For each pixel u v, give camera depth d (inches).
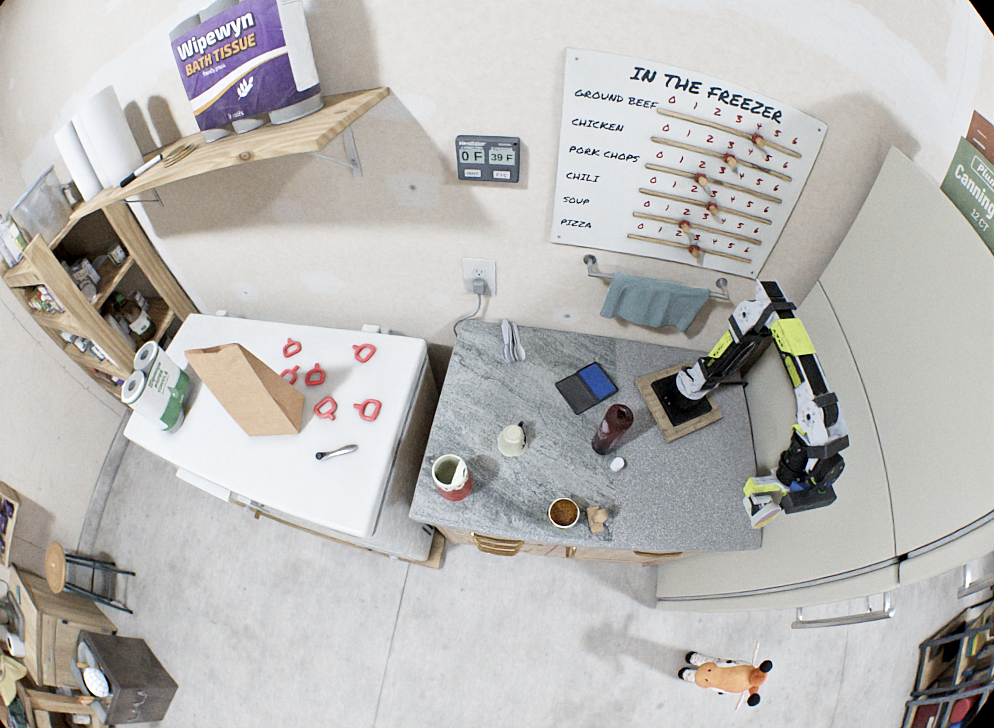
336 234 37.71
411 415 42.11
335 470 34.81
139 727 26.27
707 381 31.89
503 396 39.39
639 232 30.71
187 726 32.54
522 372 41.03
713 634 48.54
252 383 30.54
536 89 22.47
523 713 43.99
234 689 41.97
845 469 20.56
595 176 27.21
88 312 31.46
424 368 45.11
